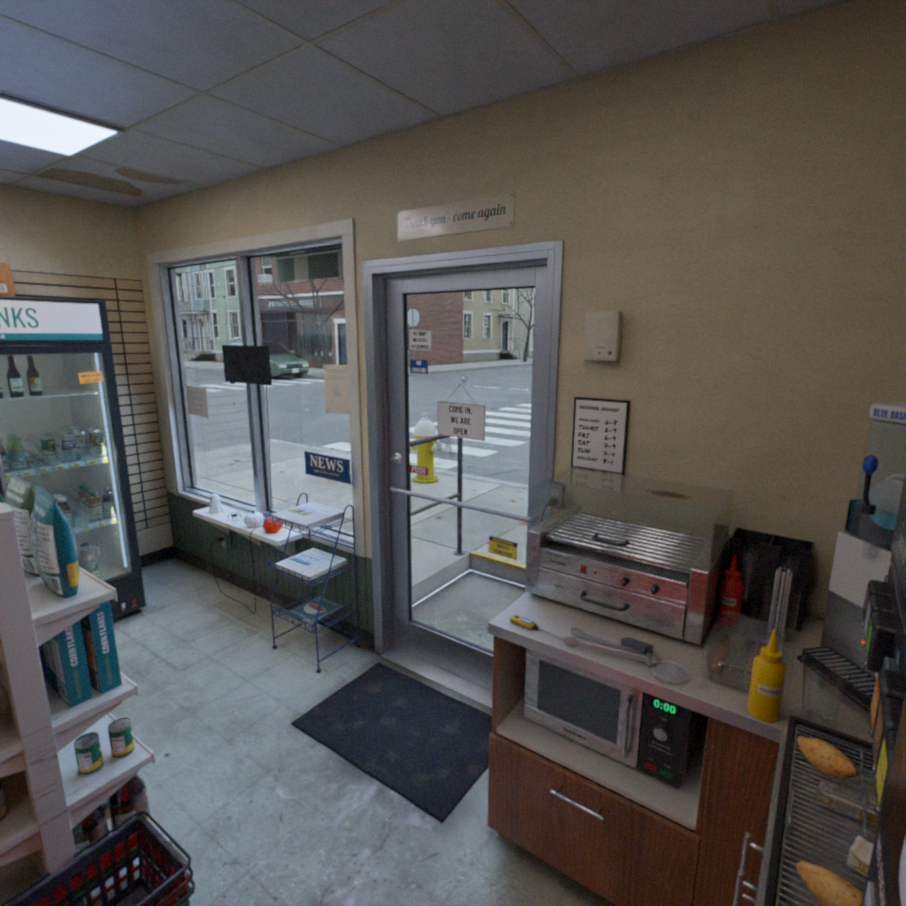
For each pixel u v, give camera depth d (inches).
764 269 65.94
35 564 63.70
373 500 113.43
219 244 129.41
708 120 66.66
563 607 70.78
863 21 56.91
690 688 54.53
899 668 30.97
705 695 53.48
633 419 78.63
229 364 136.56
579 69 72.17
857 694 49.81
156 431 164.08
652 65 69.20
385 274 103.42
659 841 58.63
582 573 68.31
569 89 75.78
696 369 72.45
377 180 98.56
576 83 75.08
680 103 68.10
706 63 65.74
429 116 87.65
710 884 56.08
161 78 74.73
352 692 107.43
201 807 81.31
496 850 74.63
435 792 83.93
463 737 95.46
